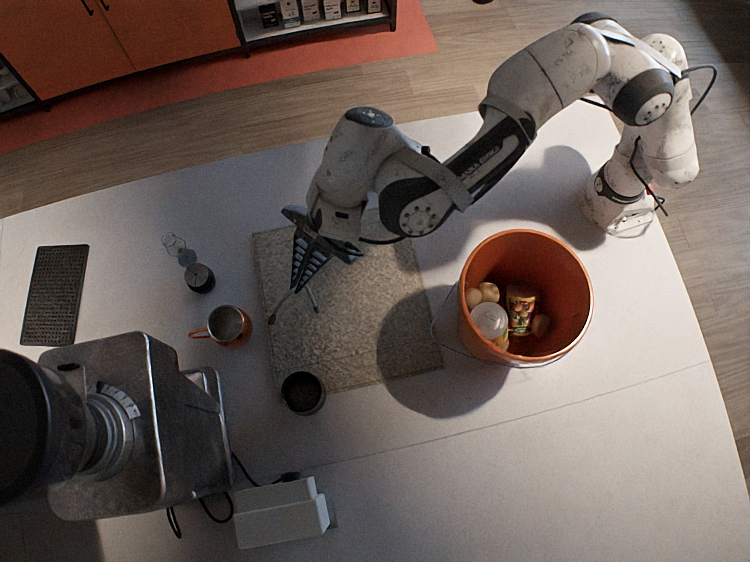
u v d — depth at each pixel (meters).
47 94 2.376
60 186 2.344
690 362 1.148
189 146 2.399
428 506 1.058
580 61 0.642
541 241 0.976
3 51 2.012
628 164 1.051
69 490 0.687
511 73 0.674
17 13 1.853
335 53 2.576
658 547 1.012
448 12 2.677
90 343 0.760
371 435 1.108
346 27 2.522
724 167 2.363
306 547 1.031
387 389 1.140
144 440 0.713
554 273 1.026
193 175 1.319
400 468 1.084
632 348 1.162
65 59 2.203
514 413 1.119
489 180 0.770
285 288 1.212
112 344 0.760
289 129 2.421
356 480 1.077
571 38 0.641
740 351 2.052
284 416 1.121
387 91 2.490
